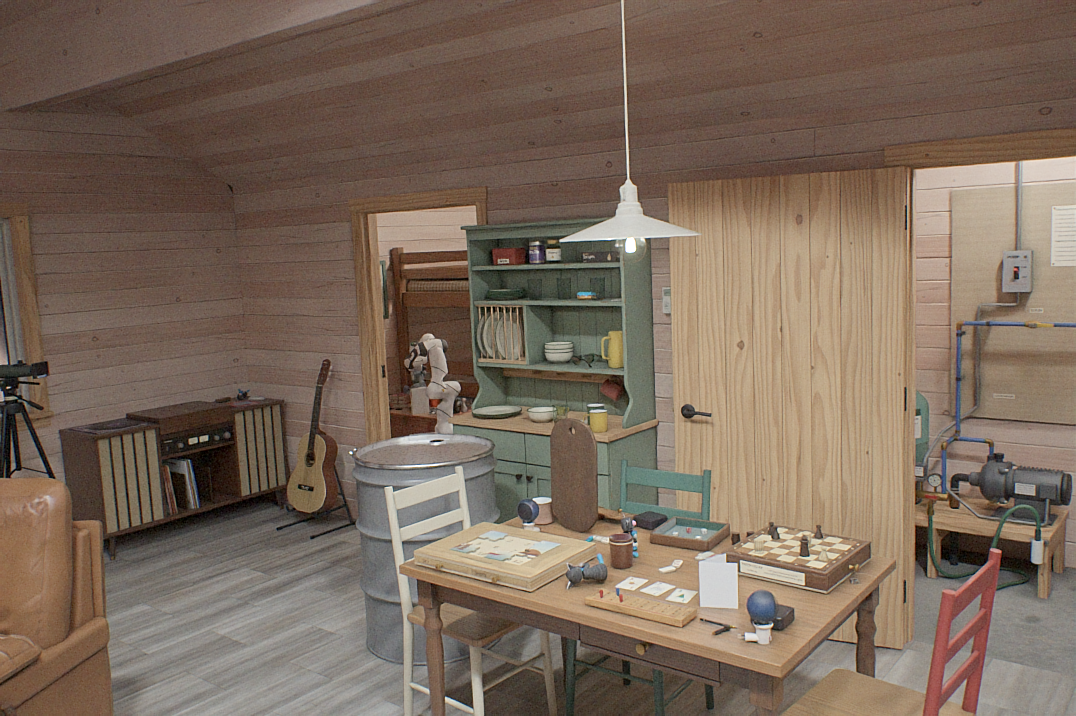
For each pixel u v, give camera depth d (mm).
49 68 4867
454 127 4792
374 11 3441
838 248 3718
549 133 4585
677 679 3670
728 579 2499
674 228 2655
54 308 5538
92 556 3281
